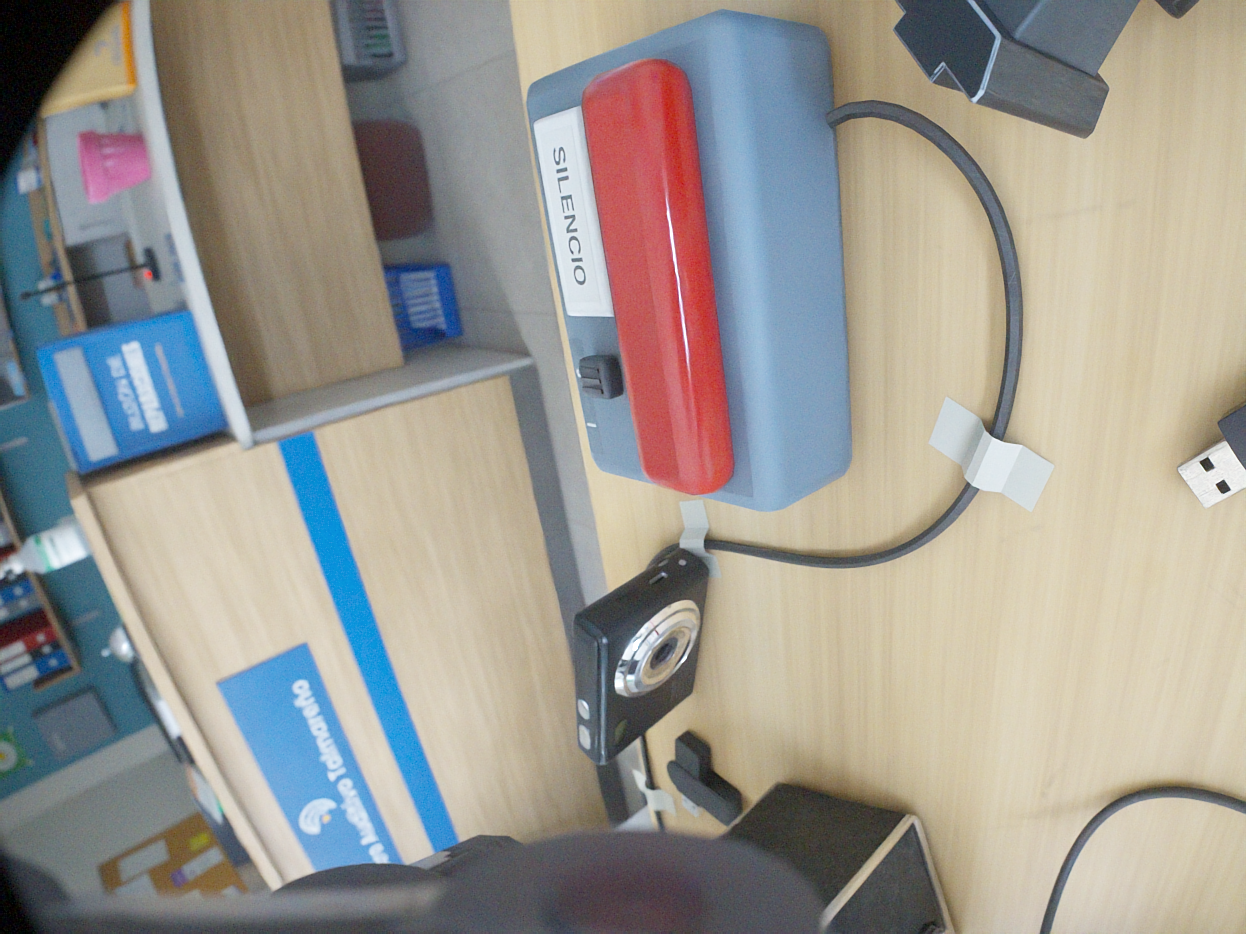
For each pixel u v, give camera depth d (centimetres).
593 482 35.0
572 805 236.6
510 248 179.3
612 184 17.0
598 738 30.6
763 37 16.1
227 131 148.9
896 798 28.5
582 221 20.3
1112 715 20.6
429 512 175.7
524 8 26.0
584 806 241.0
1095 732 21.2
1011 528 20.6
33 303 251.4
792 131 17.5
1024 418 19.2
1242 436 15.0
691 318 17.6
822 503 25.3
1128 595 19.0
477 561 189.1
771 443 19.6
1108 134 15.2
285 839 164.3
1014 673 22.4
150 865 261.8
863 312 21.3
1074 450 18.5
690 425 18.7
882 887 25.7
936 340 20.0
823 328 20.1
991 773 24.6
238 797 153.8
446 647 187.9
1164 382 16.4
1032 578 20.8
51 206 214.6
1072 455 18.6
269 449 144.5
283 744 159.4
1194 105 13.8
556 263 22.6
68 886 248.9
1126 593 19.0
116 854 267.9
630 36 23.1
